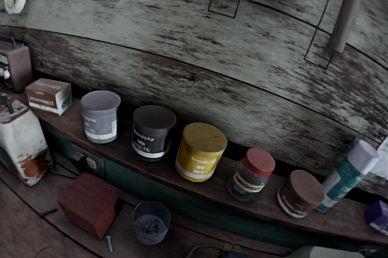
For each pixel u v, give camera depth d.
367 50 0.233
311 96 0.318
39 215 0.336
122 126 0.481
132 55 0.394
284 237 0.389
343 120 0.315
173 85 0.403
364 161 0.273
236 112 0.390
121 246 0.355
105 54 0.412
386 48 0.213
